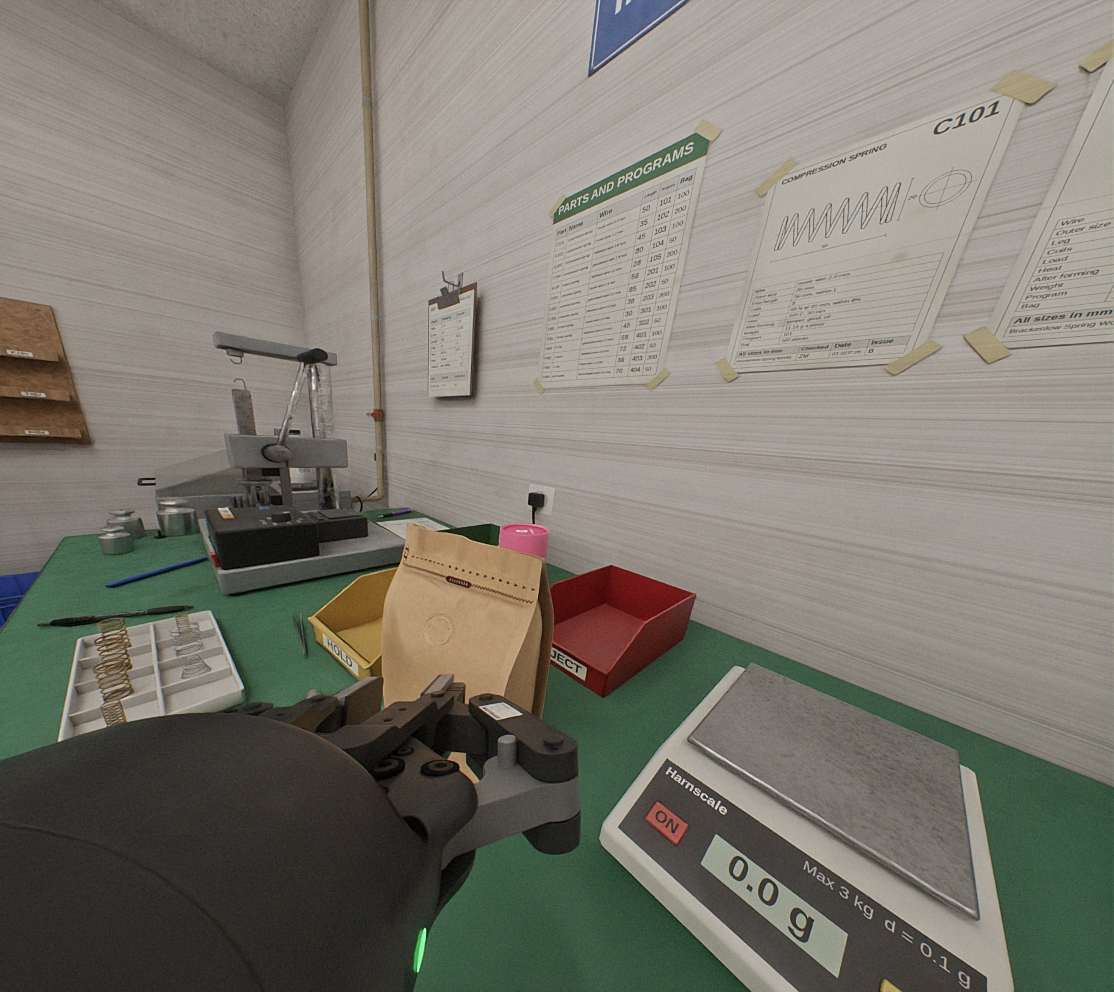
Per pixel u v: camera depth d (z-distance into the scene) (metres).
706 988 0.198
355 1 1.054
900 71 0.377
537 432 0.821
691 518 0.606
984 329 0.365
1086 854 0.283
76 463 1.478
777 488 0.513
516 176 0.747
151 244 1.436
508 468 0.911
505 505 0.942
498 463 0.935
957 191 0.363
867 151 0.401
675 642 0.533
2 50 1.128
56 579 0.594
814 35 0.416
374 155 1.115
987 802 0.321
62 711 0.343
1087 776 0.366
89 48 1.224
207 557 0.729
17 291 1.271
